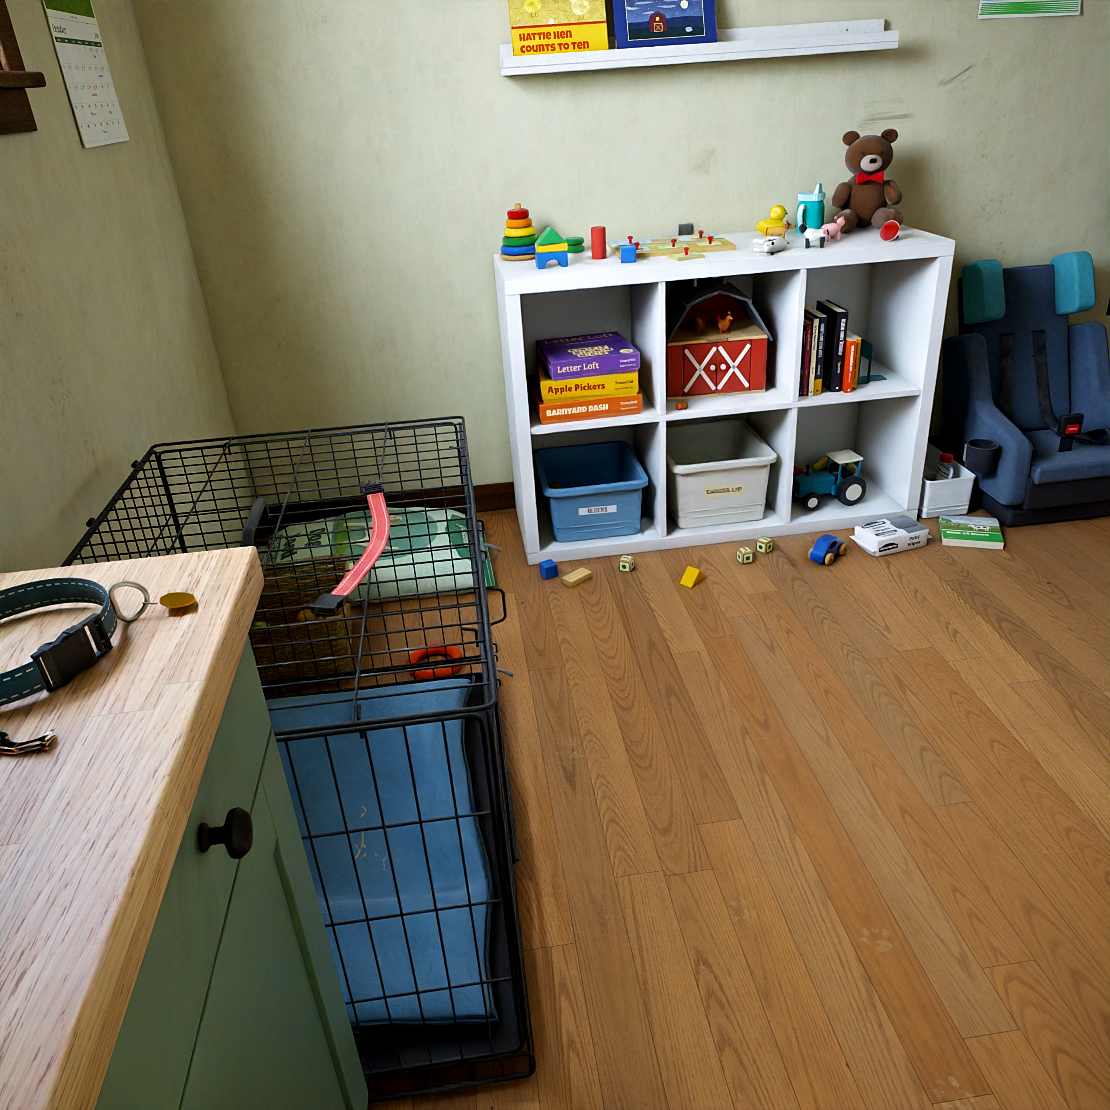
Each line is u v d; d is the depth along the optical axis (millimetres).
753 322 2490
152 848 468
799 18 2310
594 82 2318
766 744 1783
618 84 2327
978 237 2630
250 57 2199
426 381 2620
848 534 2542
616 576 2413
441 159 2356
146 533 1818
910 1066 1201
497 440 2731
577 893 1488
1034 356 2657
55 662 583
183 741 535
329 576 2228
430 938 1324
